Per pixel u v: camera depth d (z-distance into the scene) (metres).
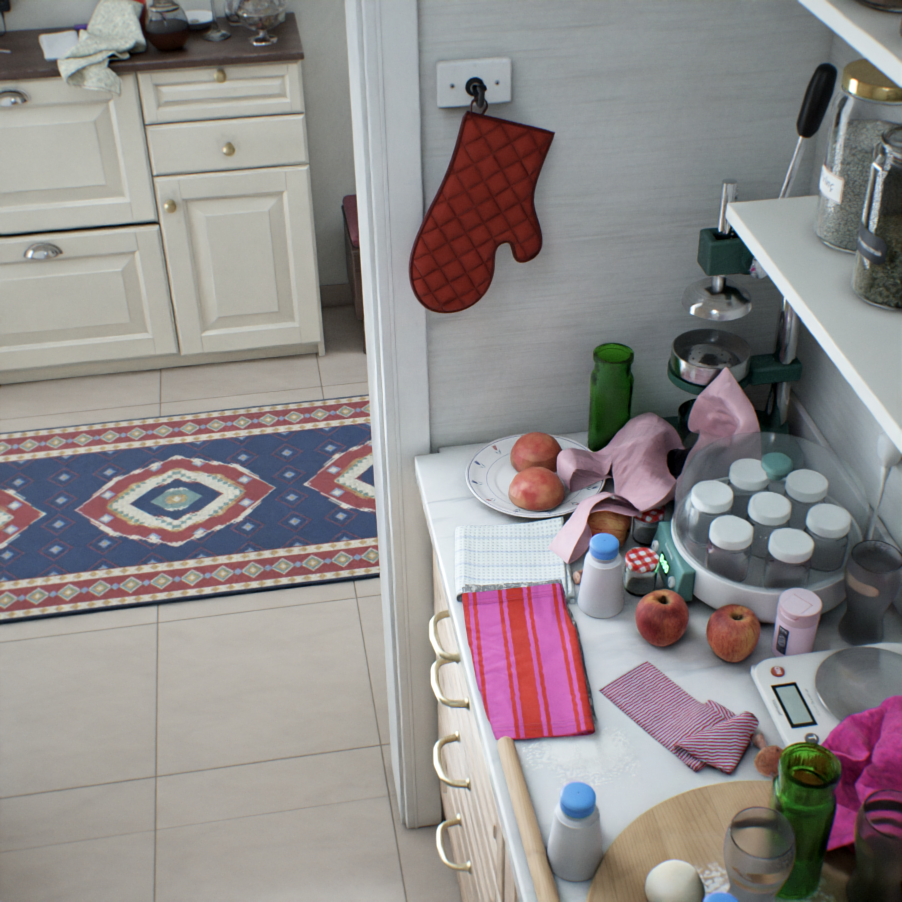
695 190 1.943
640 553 1.826
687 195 1.945
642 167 1.907
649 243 1.980
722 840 1.491
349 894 2.512
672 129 1.881
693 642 1.765
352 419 3.756
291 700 2.910
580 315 2.032
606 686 1.700
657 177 1.920
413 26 1.719
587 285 2.003
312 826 2.639
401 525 2.185
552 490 1.963
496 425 2.123
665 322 2.066
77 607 3.143
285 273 3.845
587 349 2.070
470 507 1.999
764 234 1.550
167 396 3.873
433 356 2.028
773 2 1.800
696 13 1.790
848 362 1.329
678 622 1.723
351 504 3.447
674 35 1.802
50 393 3.891
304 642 3.054
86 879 2.544
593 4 1.758
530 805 1.529
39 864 2.572
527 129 1.787
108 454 3.633
